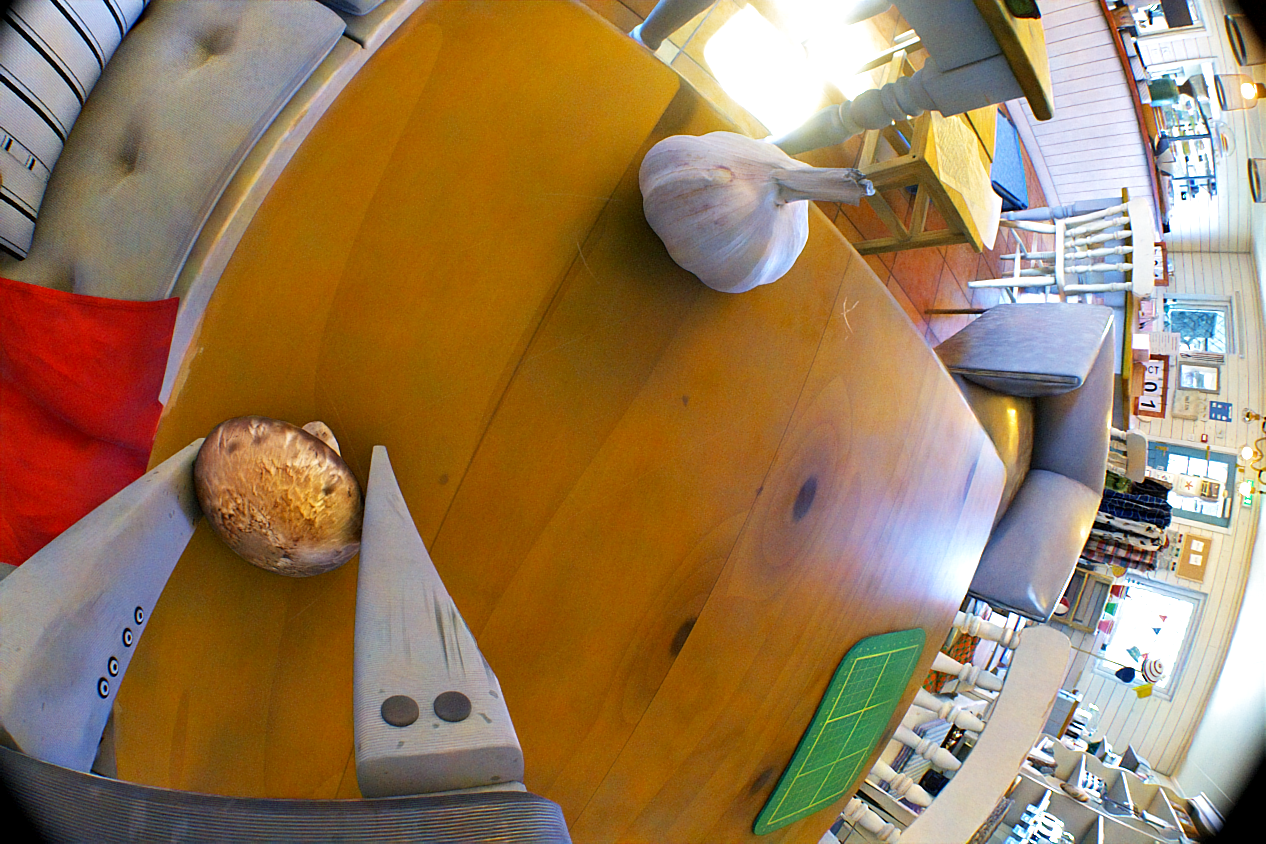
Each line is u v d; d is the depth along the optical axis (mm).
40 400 195
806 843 295
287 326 110
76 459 223
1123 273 1197
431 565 73
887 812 662
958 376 937
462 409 137
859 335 216
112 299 221
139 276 234
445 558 138
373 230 118
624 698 176
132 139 209
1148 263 986
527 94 133
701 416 176
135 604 53
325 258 113
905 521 259
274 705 113
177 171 233
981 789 430
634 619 173
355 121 110
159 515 67
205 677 101
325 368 117
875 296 220
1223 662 1607
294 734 116
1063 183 2218
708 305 172
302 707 117
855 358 216
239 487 81
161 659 93
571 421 153
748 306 181
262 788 108
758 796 237
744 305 180
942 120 797
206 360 100
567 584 158
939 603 310
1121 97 1379
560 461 153
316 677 120
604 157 147
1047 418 1101
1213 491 1607
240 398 106
